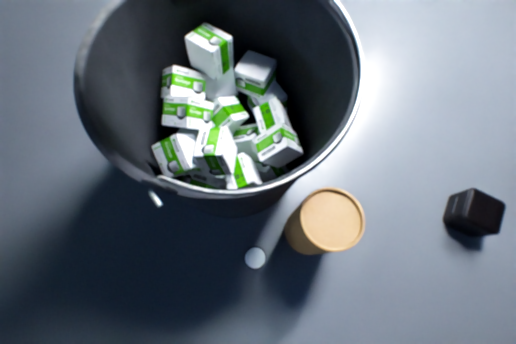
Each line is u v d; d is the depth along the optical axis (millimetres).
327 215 360
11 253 469
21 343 433
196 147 377
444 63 630
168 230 492
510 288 490
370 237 505
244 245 490
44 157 521
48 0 631
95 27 292
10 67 575
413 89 605
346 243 350
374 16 662
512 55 644
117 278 465
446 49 643
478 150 568
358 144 559
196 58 402
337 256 492
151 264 474
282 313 461
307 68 405
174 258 479
